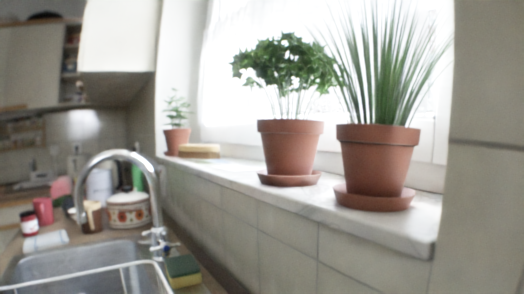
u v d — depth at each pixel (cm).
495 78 18.2
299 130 42.0
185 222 81.3
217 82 89.3
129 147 203.7
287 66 44.9
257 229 46.6
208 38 95.5
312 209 34.1
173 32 99.2
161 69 100.6
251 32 69.0
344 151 33.0
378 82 29.3
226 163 75.1
